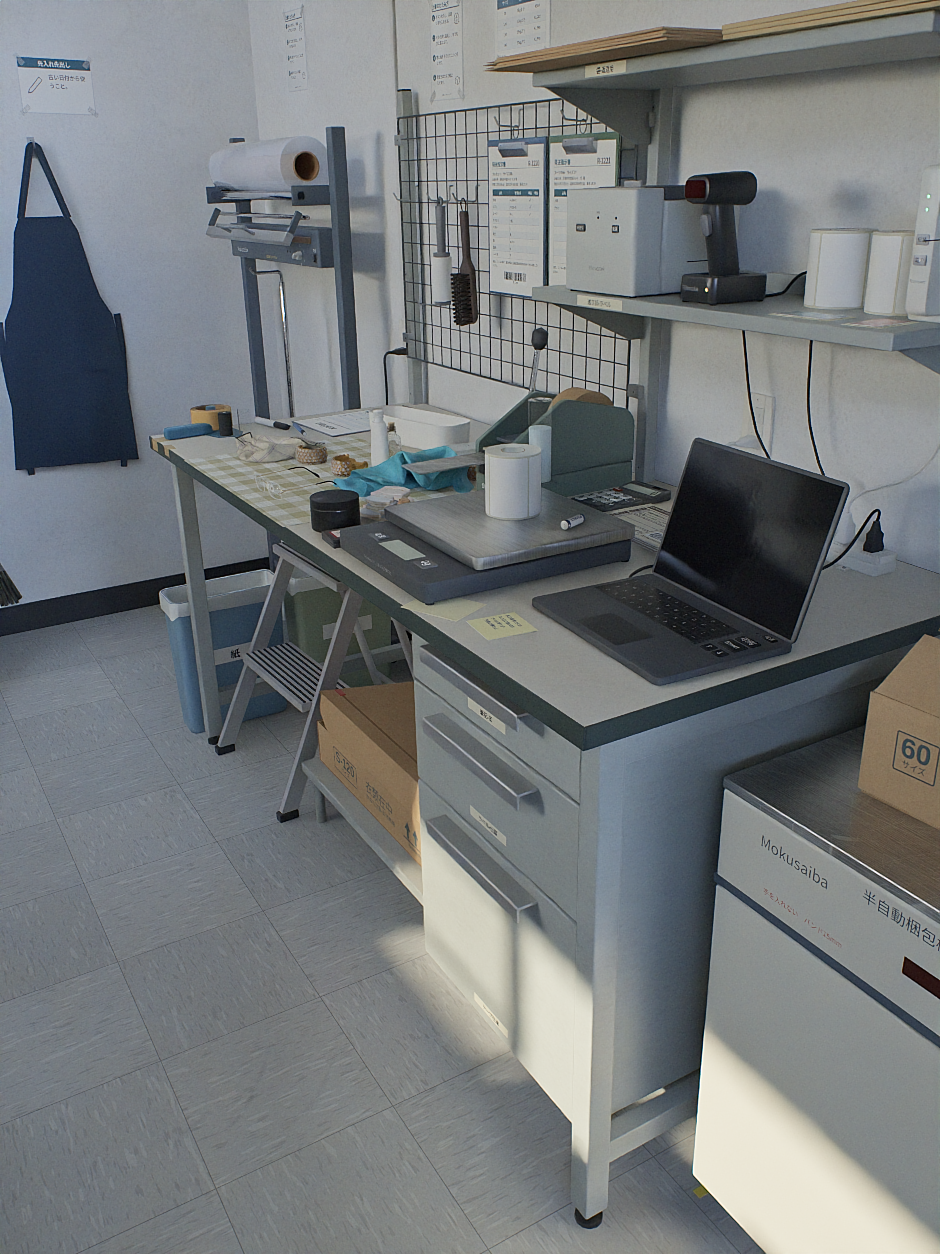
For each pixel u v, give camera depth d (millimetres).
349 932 2275
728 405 2035
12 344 3516
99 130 3462
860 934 1192
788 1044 1340
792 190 1801
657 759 1425
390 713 2481
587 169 2126
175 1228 1640
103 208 3541
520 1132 1791
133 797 2793
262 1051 1969
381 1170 1728
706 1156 1552
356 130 3092
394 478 2204
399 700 2562
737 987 1405
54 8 3293
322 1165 1739
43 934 2289
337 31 3066
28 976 2169
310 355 3733
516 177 2336
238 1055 1961
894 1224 1243
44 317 3538
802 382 1869
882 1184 1246
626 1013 1567
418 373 3007
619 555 1758
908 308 1416
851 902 1193
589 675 1377
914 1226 1215
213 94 3600
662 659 1386
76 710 3262
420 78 2735
